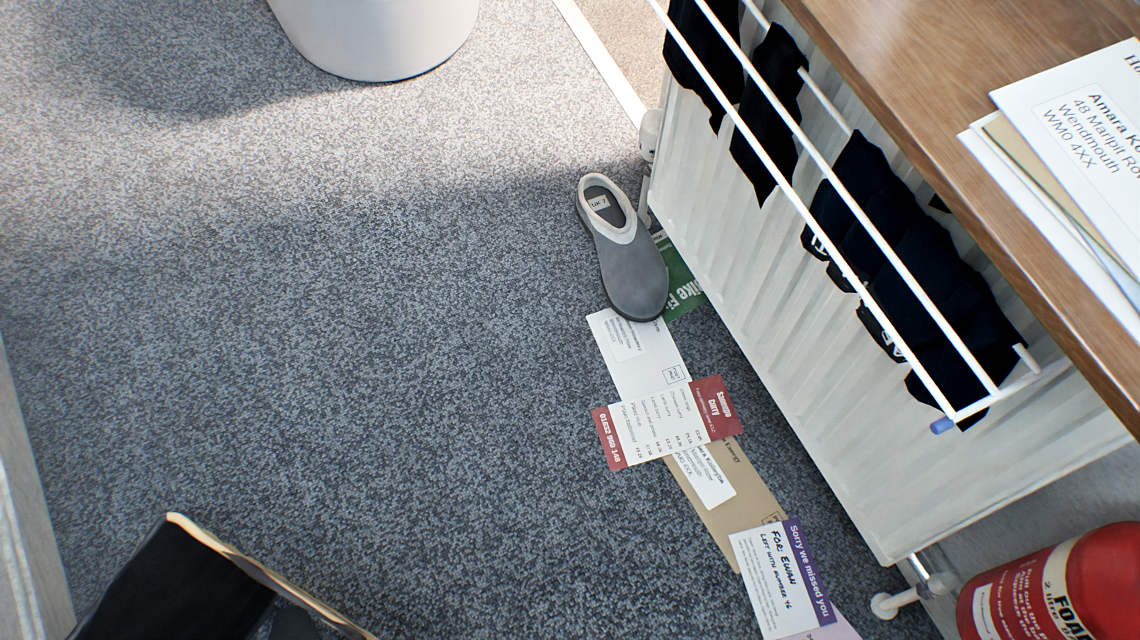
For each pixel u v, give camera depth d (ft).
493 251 4.877
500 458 4.380
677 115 3.708
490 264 4.843
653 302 4.586
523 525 4.242
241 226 4.927
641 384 4.543
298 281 4.786
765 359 3.887
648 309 4.591
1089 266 1.699
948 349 2.337
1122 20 1.968
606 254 4.662
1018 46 1.936
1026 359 2.076
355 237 4.906
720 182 3.606
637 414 4.473
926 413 2.915
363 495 4.297
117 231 4.905
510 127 5.234
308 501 4.283
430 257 4.857
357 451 4.389
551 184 5.067
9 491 3.957
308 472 4.343
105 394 4.504
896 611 4.069
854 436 3.457
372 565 4.158
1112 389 1.617
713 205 3.760
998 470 2.668
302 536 4.212
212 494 4.293
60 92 5.303
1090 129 1.803
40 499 4.219
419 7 4.799
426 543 4.203
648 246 4.685
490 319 4.701
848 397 3.355
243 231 4.914
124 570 2.817
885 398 3.089
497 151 5.160
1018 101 1.832
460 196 5.027
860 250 2.475
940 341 2.342
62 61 5.402
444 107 5.290
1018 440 2.528
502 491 4.310
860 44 1.934
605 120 5.262
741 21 2.955
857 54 1.923
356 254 4.860
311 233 4.913
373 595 4.101
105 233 4.899
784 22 2.701
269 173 5.077
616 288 4.609
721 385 4.541
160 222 4.933
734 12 2.657
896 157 2.482
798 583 4.132
